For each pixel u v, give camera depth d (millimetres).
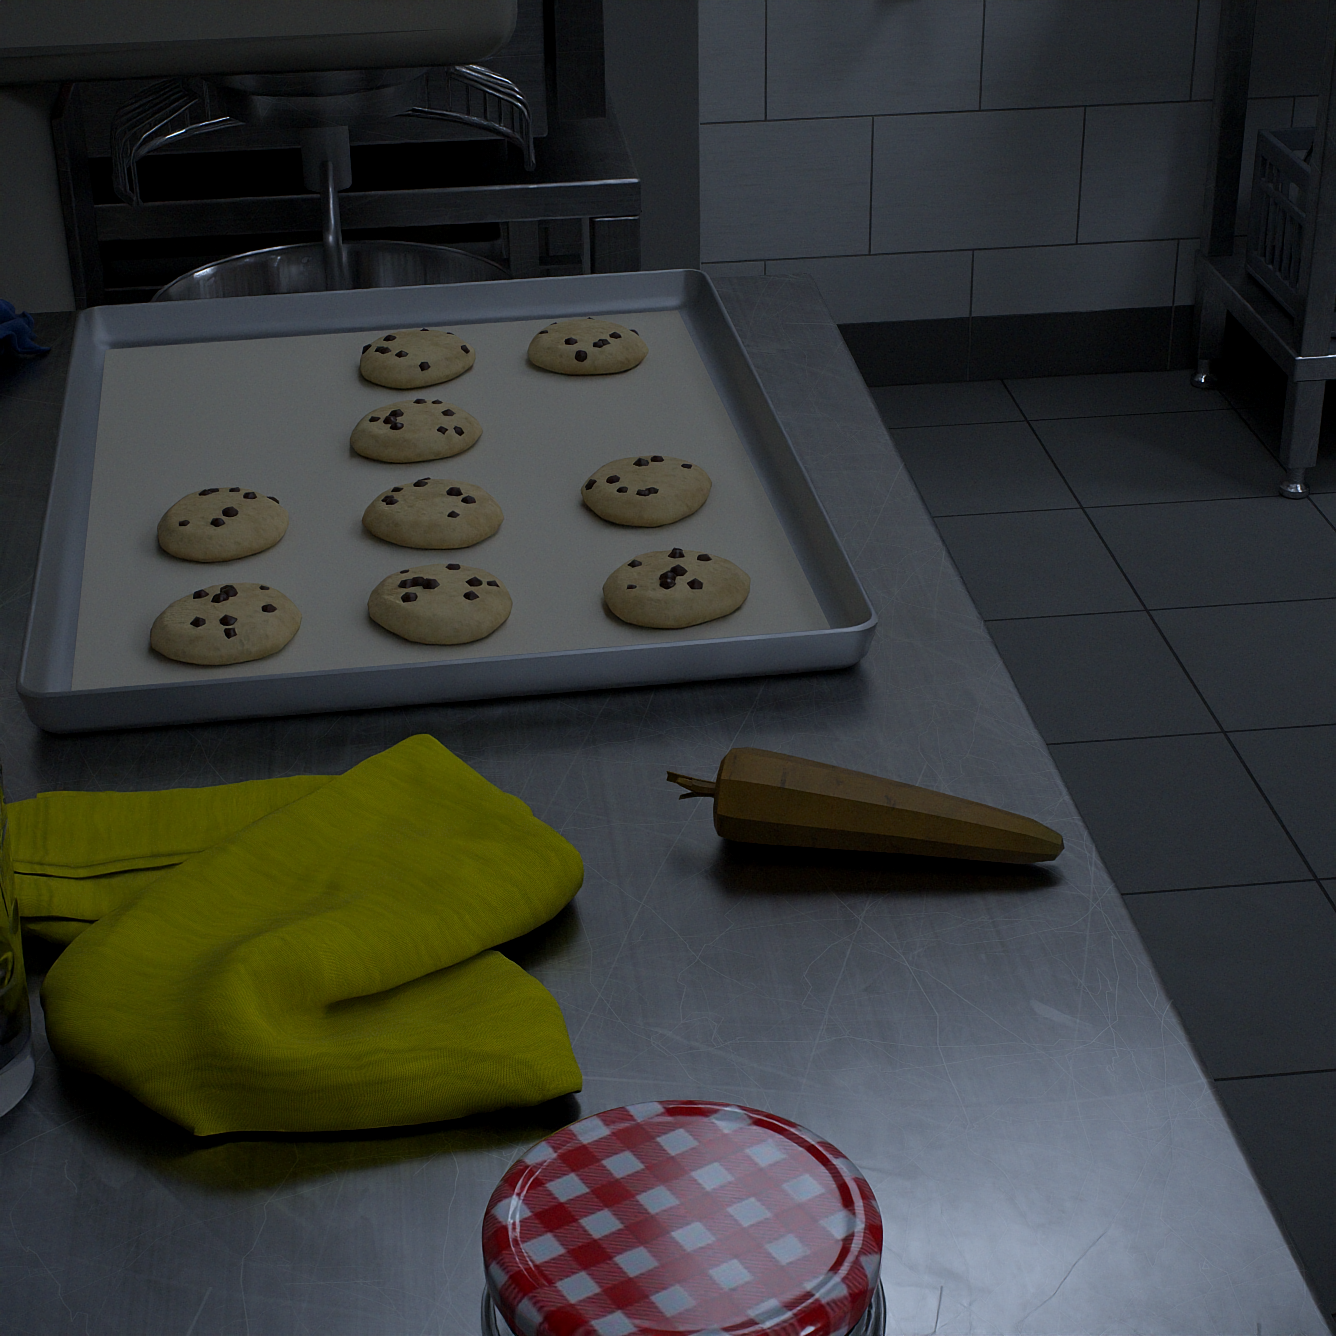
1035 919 833
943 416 3567
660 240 2694
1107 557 3153
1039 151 3533
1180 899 2469
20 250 1559
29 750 943
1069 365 3688
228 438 1197
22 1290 682
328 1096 731
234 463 1170
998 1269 684
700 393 1238
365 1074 732
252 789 886
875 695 971
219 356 1293
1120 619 3002
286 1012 761
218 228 1947
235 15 1480
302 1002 762
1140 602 3041
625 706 966
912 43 3441
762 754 870
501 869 820
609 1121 561
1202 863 2526
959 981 802
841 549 1035
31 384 1272
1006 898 844
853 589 1010
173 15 1476
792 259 3567
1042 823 886
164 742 946
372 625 1022
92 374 1268
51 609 1028
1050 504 3297
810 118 3474
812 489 1089
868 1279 518
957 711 958
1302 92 3536
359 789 854
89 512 1124
